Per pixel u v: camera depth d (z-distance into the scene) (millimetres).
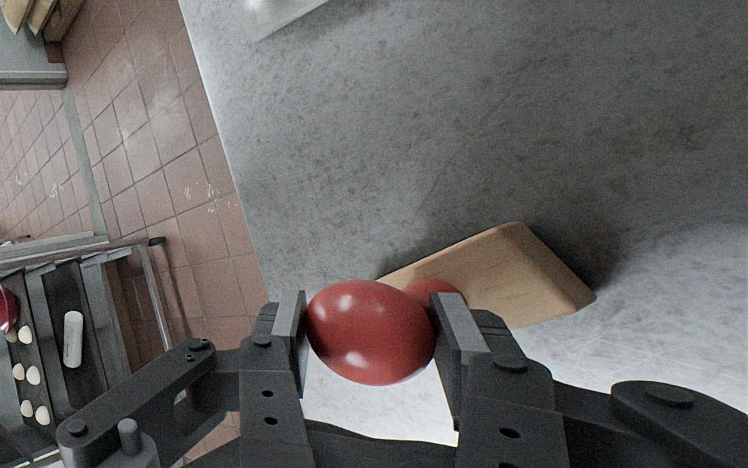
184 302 1619
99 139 2011
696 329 109
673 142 108
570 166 124
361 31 169
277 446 75
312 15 185
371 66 167
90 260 1618
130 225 1881
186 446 117
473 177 144
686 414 69
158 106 1582
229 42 228
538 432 67
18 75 2094
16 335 1573
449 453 75
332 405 205
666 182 110
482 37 137
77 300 1531
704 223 105
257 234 230
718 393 107
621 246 118
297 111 198
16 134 3082
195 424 121
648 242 114
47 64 2175
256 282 1289
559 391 85
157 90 1573
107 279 1899
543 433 67
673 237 110
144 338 1920
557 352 132
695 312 109
